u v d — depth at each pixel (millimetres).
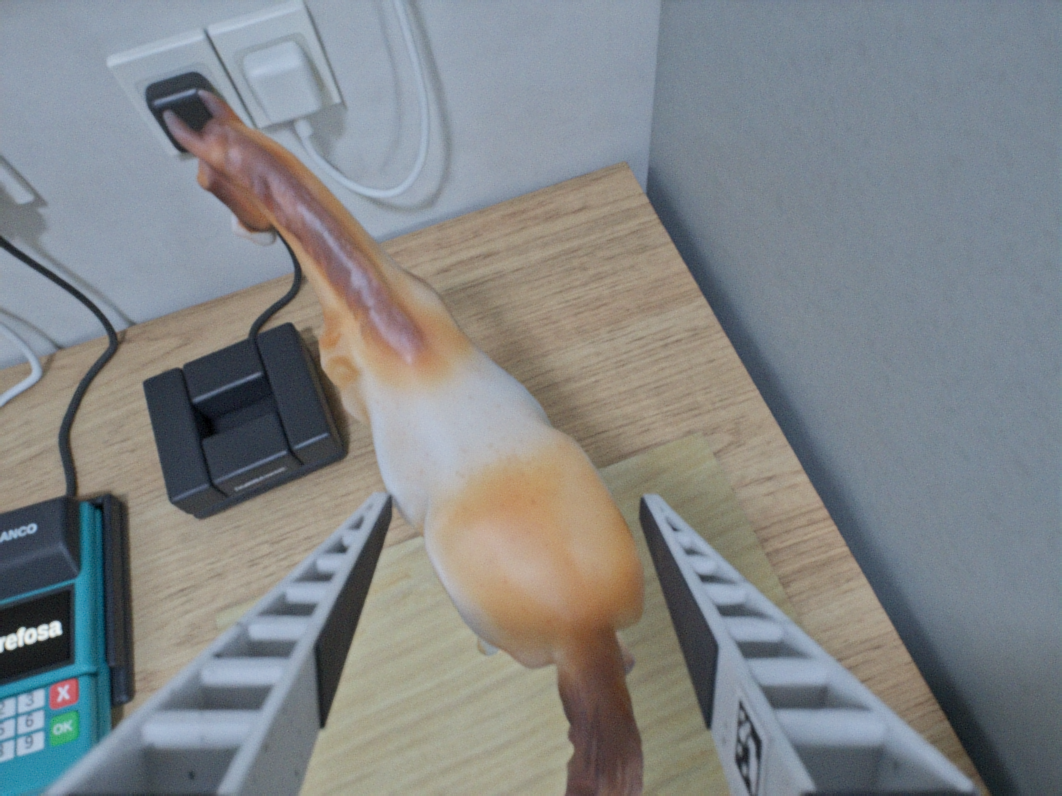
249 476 488
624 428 521
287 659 121
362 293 200
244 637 131
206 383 513
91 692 437
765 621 136
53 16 396
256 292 596
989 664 403
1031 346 295
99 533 494
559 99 563
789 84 394
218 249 570
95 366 569
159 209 521
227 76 451
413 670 457
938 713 428
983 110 278
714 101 482
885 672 439
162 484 528
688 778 420
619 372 540
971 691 431
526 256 592
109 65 419
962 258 315
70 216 501
